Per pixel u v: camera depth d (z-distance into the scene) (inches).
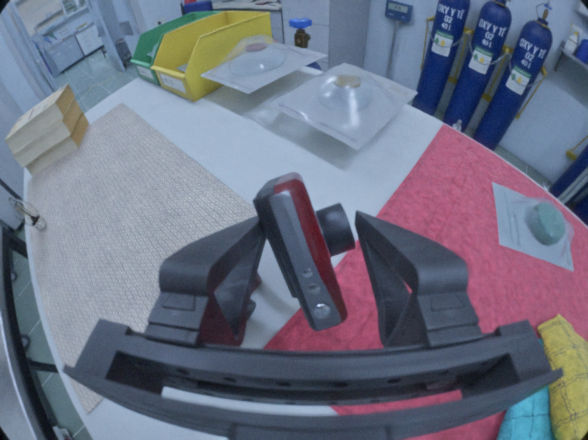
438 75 58.09
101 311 8.95
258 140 14.38
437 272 2.71
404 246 3.37
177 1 69.92
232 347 2.53
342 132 11.40
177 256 3.20
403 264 3.14
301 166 13.01
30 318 40.21
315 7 54.26
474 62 47.33
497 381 2.01
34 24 117.85
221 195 12.08
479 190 11.48
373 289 4.50
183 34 18.07
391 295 4.08
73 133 15.54
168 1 67.30
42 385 31.38
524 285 8.45
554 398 4.31
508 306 8.09
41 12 115.56
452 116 63.80
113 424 6.35
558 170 51.71
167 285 2.93
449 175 12.10
